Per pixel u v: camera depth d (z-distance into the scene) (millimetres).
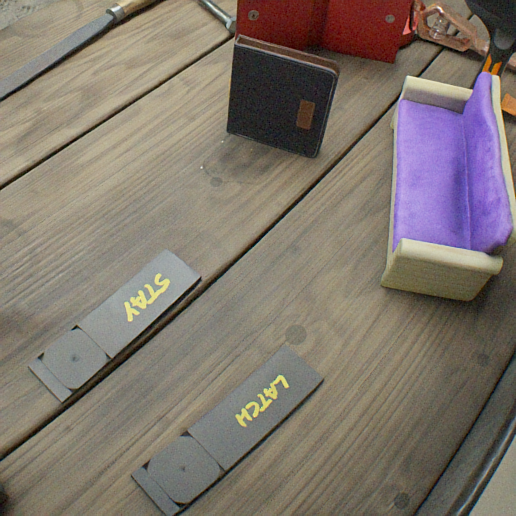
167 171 540
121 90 626
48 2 2352
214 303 434
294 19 643
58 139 570
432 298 428
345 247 471
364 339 405
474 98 495
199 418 362
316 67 481
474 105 488
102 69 652
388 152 554
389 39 640
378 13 624
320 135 526
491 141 440
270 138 556
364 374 382
